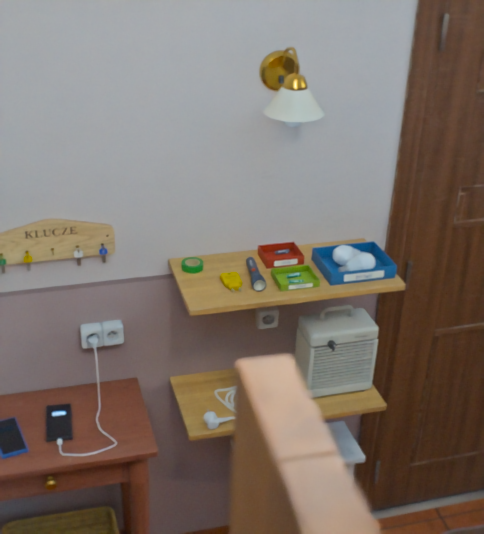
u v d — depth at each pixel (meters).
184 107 2.127
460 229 2.541
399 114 2.290
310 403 0.510
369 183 2.375
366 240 2.468
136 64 2.042
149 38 2.018
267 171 2.275
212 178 2.244
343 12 2.108
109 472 2.253
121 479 2.278
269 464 0.481
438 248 2.555
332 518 0.427
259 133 2.214
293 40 2.111
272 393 0.518
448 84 2.287
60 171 2.127
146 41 2.020
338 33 2.132
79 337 2.384
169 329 2.448
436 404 2.885
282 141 2.242
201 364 2.539
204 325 2.472
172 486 2.757
